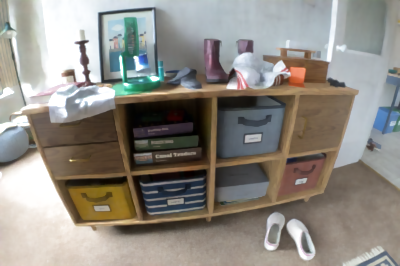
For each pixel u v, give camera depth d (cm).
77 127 69.3
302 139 88.9
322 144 92.9
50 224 101.2
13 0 164.5
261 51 108.9
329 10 101.7
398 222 90.2
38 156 174.2
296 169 101.5
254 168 113.7
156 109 111.4
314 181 109.8
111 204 90.3
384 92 220.0
